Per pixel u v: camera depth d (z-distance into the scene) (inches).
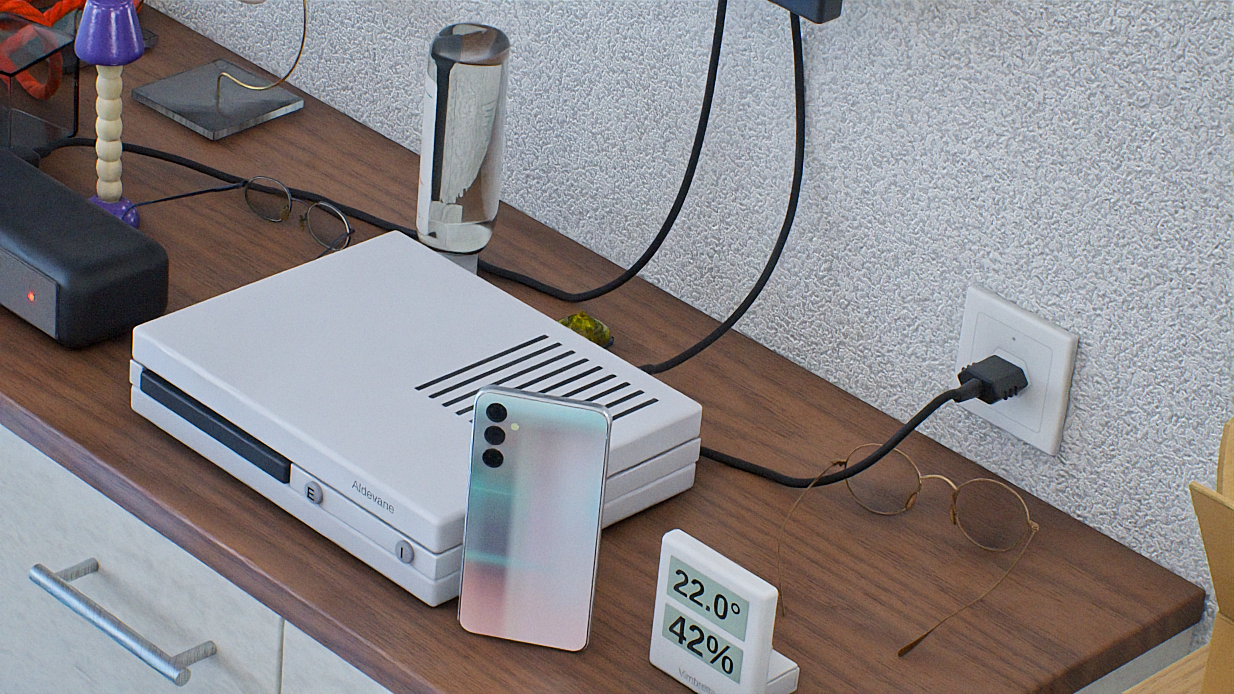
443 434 86.01
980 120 88.58
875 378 93.75
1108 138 85.87
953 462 91.77
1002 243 89.24
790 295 95.10
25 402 90.58
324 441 85.30
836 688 82.75
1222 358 85.35
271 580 84.81
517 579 82.43
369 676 83.13
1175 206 85.02
